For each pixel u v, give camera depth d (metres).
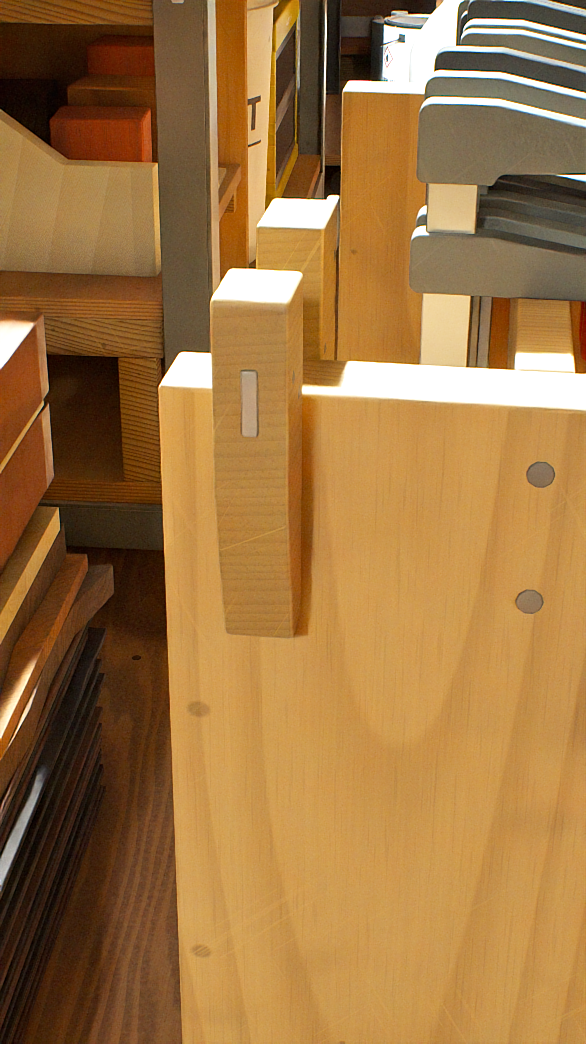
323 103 2.171
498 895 0.525
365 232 0.942
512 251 0.529
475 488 0.458
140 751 1.112
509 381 0.462
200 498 0.473
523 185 0.607
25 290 1.133
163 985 0.895
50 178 1.141
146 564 1.378
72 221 1.154
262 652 0.495
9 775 0.799
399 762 0.506
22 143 1.132
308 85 2.196
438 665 0.487
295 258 0.476
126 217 1.148
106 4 1.023
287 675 0.497
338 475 0.463
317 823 0.522
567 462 0.450
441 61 0.590
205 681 0.503
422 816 0.515
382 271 0.952
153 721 1.147
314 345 0.488
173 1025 0.866
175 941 0.929
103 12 1.025
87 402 1.334
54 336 1.133
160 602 1.314
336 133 2.707
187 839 0.533
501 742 0.497
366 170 0.925
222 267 1.567
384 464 0.459
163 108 1.046
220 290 0.411
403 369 0.471
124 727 1.140
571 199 0.607
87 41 1.477
